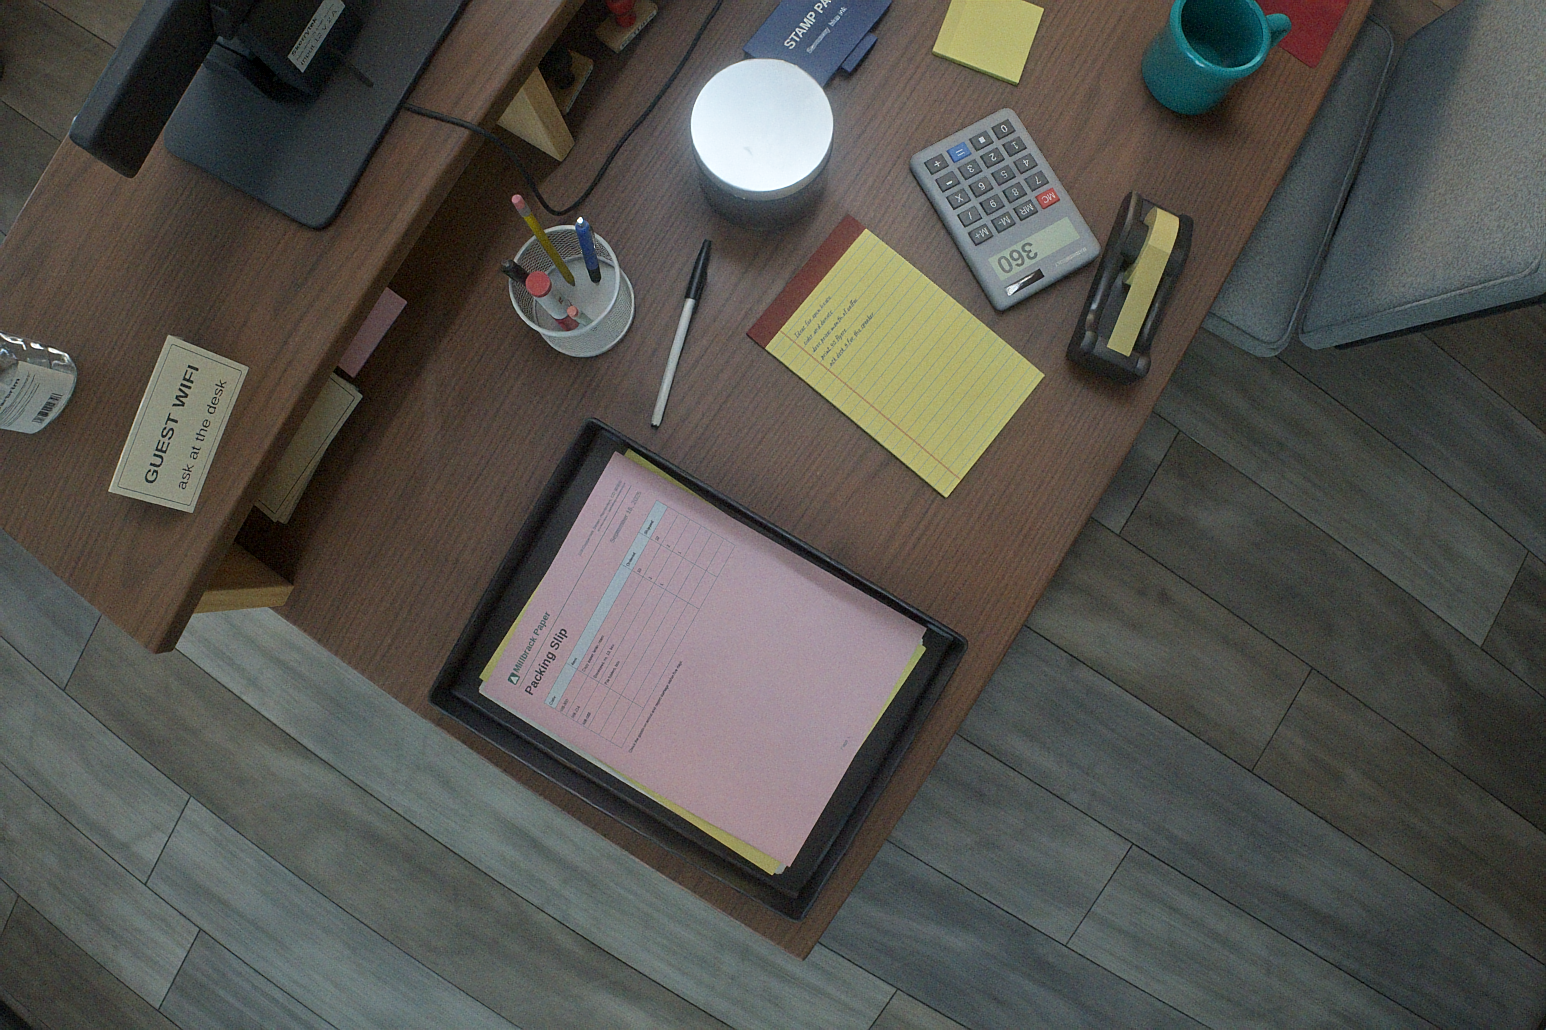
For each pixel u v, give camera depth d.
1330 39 0.964
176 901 1.677
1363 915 1.676
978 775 1.685
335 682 1.690
